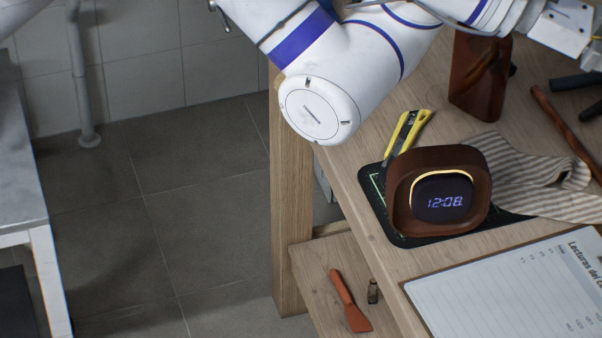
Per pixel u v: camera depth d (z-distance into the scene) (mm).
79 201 3021
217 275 2858
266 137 3188
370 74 1418
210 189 3054
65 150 3147
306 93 1398
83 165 3109
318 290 2511
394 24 1462
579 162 1862
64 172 3091
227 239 2937
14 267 2445
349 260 2568
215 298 2809
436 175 1684
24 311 2366
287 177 2456
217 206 3013
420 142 1901
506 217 1786
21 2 1897
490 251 1744
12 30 1933
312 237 2643
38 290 2534
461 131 1919
